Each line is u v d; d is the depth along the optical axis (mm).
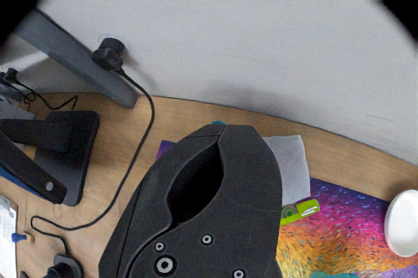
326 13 116
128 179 401
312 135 337
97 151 426
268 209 81
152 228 84
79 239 417
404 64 116
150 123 396
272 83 261
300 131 342
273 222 77
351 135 316
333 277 240
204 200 134
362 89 191
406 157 283
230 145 114
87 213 417
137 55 268
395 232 276
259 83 272
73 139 424
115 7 162
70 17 173
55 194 273
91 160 428
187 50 236
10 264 485
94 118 415
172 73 308
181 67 283
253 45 196
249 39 188
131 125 413
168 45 232
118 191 398
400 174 291
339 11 107
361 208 305
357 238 301
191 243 78
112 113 429
